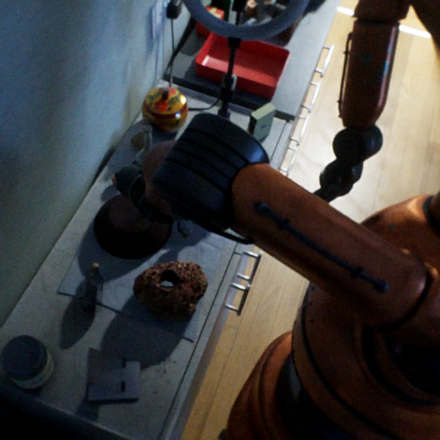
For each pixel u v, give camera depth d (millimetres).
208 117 481
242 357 1809
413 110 2584
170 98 1235
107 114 1167
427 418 684
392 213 793
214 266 1098
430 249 749
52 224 1087
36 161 926
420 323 467
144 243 1077
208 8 1484
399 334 482
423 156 2418
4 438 1253
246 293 1148
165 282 1067
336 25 2909
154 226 1086
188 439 1645
